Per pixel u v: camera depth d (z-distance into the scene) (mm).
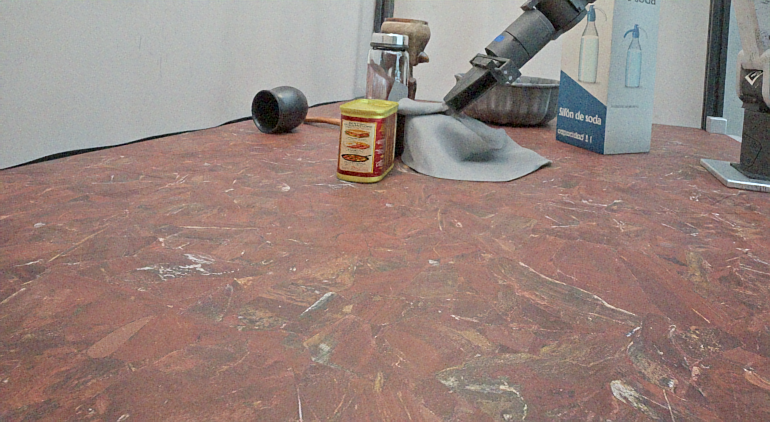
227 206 454
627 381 250
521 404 228
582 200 557
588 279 360
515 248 408
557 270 372
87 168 538
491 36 1410
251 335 264
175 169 558
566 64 919
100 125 633
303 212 454
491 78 705
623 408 231
